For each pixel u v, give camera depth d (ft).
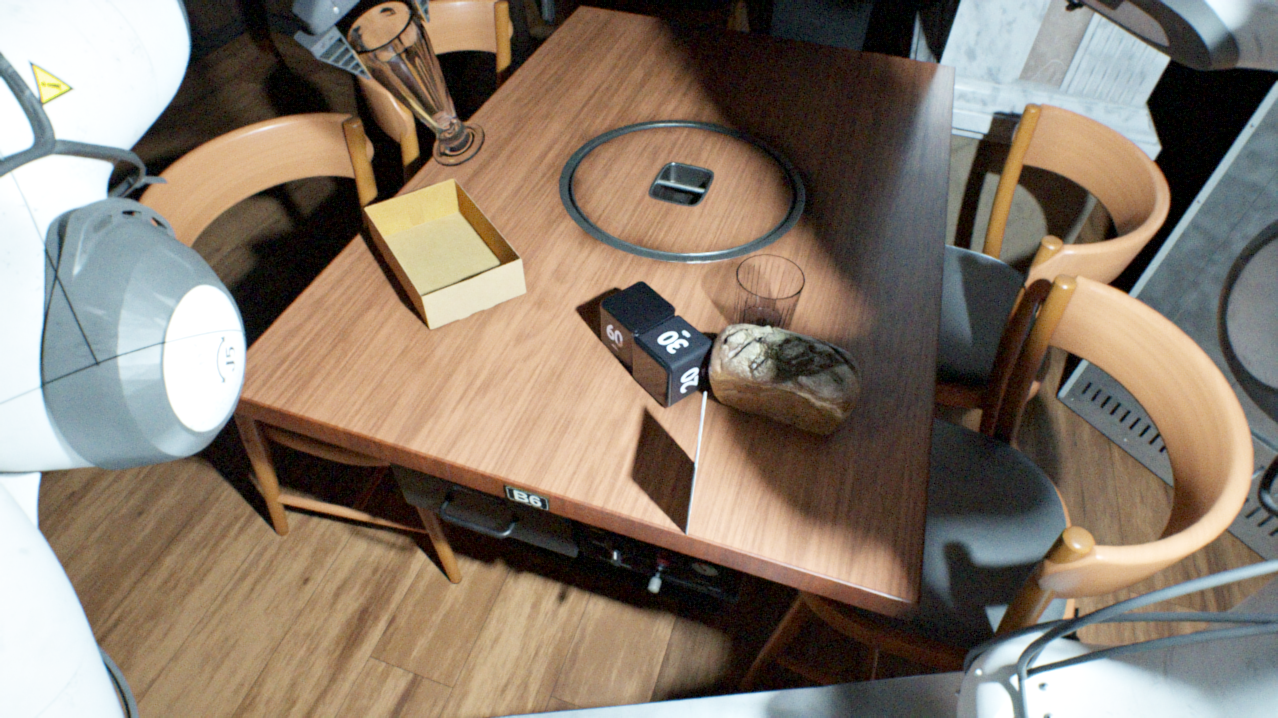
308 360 2.913
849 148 4.080
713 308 3.168
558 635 4.607
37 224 0.942
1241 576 0.973
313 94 8.050
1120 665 1.355
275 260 7.011
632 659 4.515
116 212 0.997
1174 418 2.916
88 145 0.990
